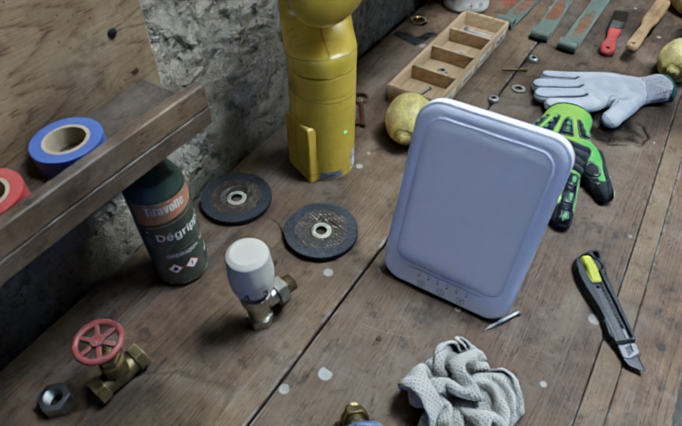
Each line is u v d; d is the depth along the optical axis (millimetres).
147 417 539
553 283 654
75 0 436
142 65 527
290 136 766
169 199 550
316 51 643
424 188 573
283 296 596
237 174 777
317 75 652
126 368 546
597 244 697
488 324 614
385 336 603
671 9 1170
